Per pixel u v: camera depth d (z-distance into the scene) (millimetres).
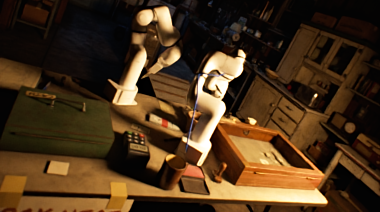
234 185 1112
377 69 2721
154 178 930
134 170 921
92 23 5393
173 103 1611
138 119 1249
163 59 1357
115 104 1280
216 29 5746
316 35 3415
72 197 730
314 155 2972
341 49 3410
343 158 2387
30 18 3425
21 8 3695
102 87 1381
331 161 2454
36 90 931
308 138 3079
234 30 5186
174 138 1219
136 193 831
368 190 2782
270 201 1124
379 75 2920
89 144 854
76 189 745
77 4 6143
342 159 2392
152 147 1095
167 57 1341
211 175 1103
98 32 4995
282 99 3206
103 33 5087
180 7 6911
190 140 1134
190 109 1645
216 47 4924
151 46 3975
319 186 2485
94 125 898
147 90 2422
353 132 2733
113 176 852
